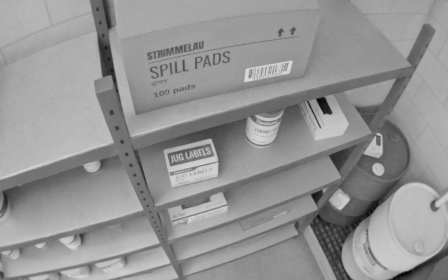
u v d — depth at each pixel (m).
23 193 0.963
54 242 1.237
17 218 0.906
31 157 0.627
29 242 0.877
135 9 0.579
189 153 0.976
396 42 1.545
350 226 2.285
